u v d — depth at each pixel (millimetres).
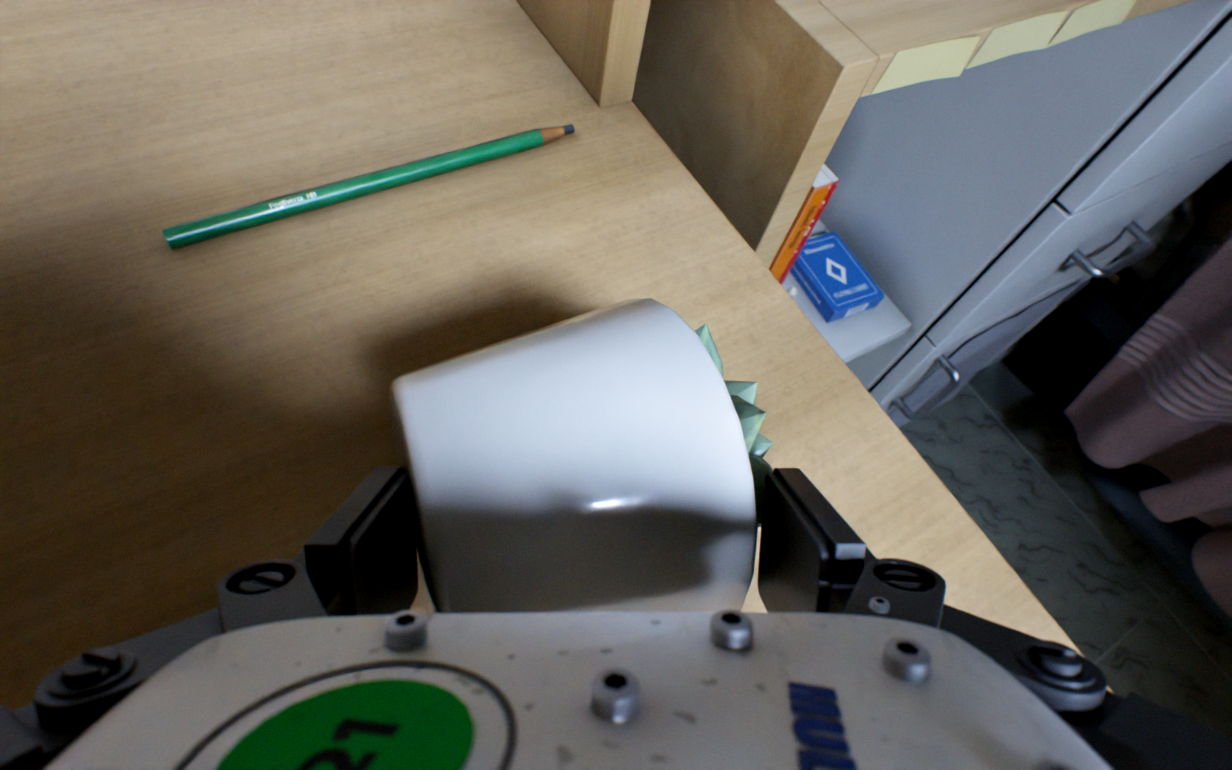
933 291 645
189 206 238
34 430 190
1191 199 818
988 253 580
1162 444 885
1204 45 414
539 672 67
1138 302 874
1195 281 800
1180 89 432
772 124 283
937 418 1159
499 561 119
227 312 219
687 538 127
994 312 688
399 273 237
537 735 57
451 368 138
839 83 246
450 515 118
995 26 272
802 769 54
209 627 97
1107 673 971
